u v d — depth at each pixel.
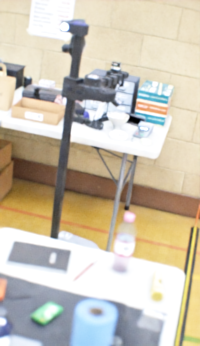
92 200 4.038
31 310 1.621
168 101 3.394
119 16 3.617
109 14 3.626
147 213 3.971
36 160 4.125
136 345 1.540
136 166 3.974
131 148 3.044
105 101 2.564
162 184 3.981
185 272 3.303
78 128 3.185
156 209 4.038
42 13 3.714
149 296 1.782
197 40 3.565
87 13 3.654
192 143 3.828
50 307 1.620
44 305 1.654
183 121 3.783
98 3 3.614
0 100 3.256
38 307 1.640
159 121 3.413
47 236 3.480
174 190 3.978
